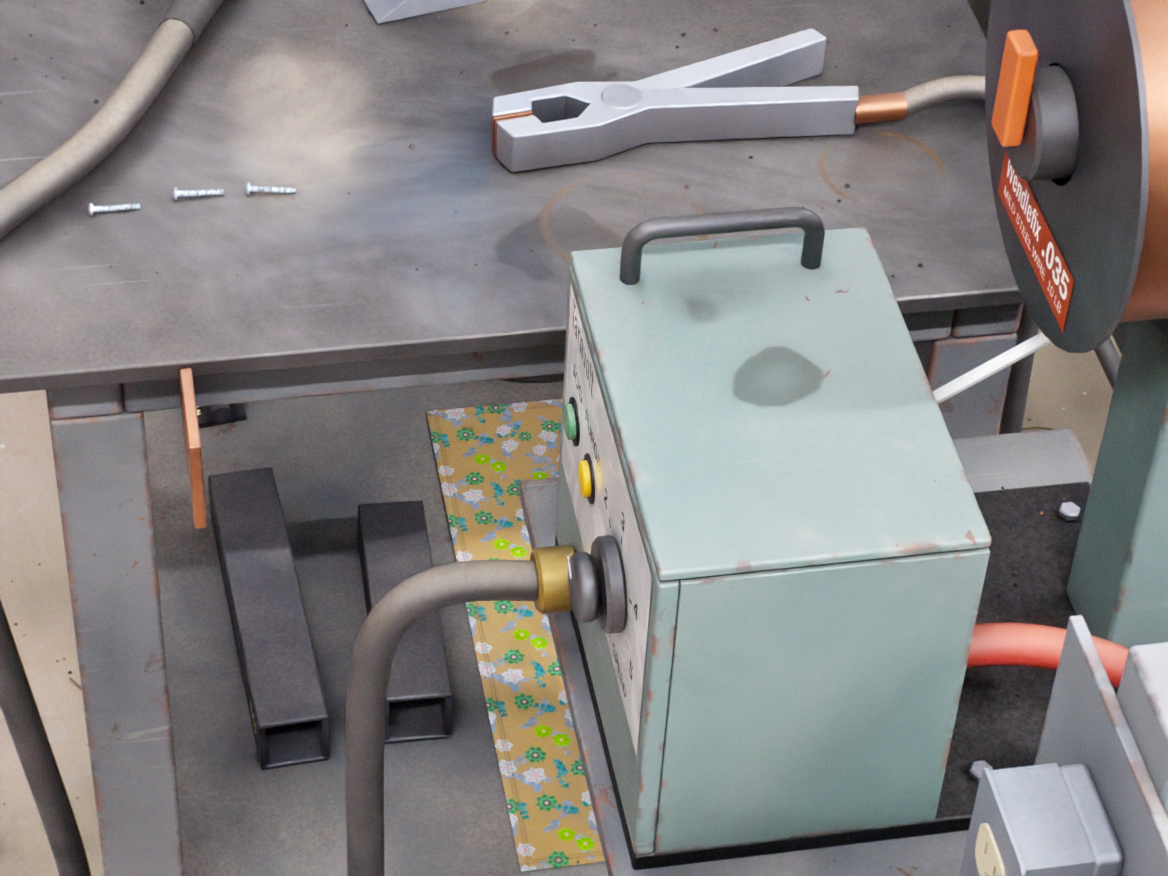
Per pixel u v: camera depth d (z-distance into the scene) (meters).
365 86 1.612
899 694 1.288
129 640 1.611
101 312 1.458
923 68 1.650
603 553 1.288
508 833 1.973
